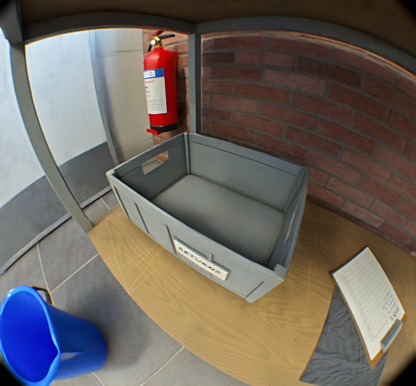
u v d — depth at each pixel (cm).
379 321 13.0
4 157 28.6
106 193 84.2
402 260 22.9
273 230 40.1
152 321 36.9
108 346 26.8
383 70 17.4
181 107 74.3
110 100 67.8
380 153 30.1
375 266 25.4
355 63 22.8
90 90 52.4
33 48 20.1
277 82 42.5
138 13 22.0
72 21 12.5
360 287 22.6
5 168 30.1
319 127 41.6
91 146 65.6
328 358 12.3
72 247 54.0
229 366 15.9
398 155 25.1
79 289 40.2
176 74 63.6
